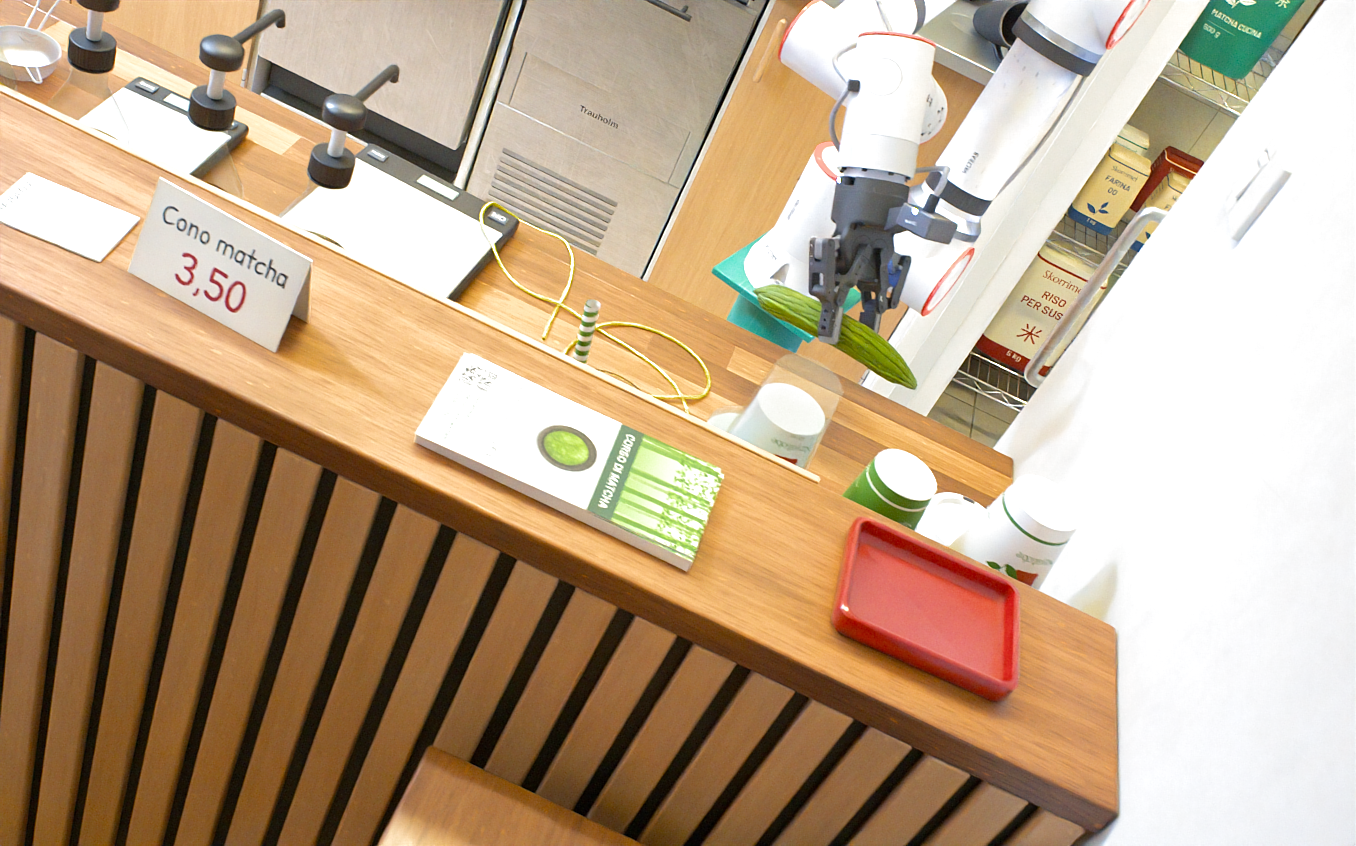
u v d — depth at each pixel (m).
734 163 2.668
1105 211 2.826
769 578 0.970
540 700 1.014
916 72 1.345
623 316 1.478
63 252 0.947
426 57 2.690
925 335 2.654
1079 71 1.693
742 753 0.992
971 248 1.839
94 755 1.214
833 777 0.983
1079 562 1.222
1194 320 1.227
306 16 2.704
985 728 0.942
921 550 1.027
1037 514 1.088
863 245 1.368
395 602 0.992
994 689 0.950
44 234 0.949
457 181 2.875
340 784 1.167
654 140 2.722
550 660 0.986
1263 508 0.940
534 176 2.836
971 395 3.283
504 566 0.961
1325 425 0.911
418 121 2.778
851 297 2.038
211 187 1.056
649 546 0.940
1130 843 0.902
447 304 1.060
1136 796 0.923
